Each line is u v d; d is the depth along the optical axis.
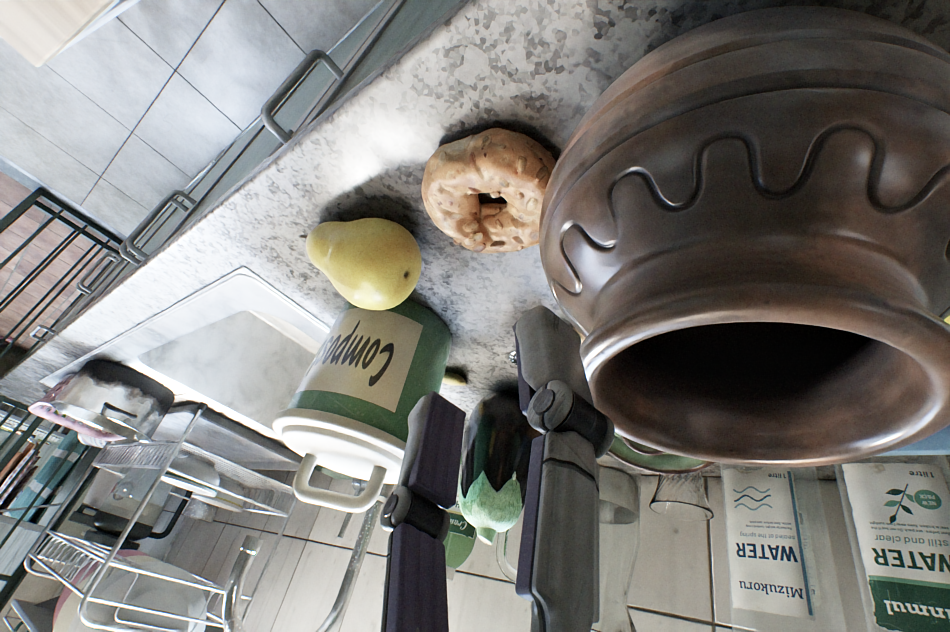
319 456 0.392
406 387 0.376
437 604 0.105
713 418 0.178
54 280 2.754
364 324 0.397
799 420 0.162
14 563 2.281
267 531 1.098
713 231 0.127
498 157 0.243
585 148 0.155
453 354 0.485
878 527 0.373
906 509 0.369
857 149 0.113
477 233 0.290
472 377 0.518
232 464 0.901
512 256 0.339
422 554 0.113
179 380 0.822
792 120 0.116
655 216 0.135
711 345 0.228
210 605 1.064
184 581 0.802
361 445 0.343
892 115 0.112
